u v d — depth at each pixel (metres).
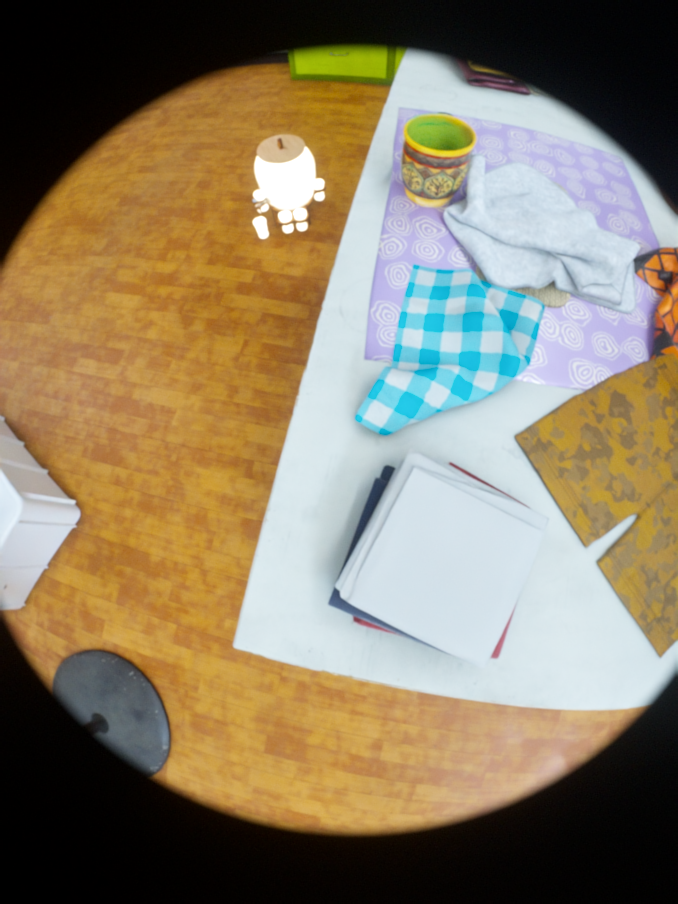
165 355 1.278
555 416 0.361
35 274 1.412
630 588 0.314
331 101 1.692
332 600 0.295
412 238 0.427
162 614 1.044
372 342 0.388
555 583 0.322
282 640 0.311
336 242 1.406
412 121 0.375
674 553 0.321
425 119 0.382
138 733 0.910
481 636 0.262
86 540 1.102
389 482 0.308
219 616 1.044
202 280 1.365
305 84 1.756
